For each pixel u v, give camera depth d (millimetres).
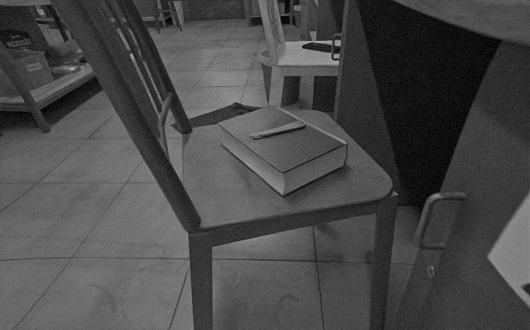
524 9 229
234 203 535
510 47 277
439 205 387
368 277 899
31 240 1089
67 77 2083
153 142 396
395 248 981
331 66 1201
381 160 1034
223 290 884
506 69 278
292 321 801
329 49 1308
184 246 1027
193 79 2483
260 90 2215
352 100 921
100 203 1236
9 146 1664
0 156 1580
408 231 1037
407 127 960
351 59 854
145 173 1398
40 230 1127
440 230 385
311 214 532
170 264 969
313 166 556
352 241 1012
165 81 684
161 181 427
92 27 324
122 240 1064
